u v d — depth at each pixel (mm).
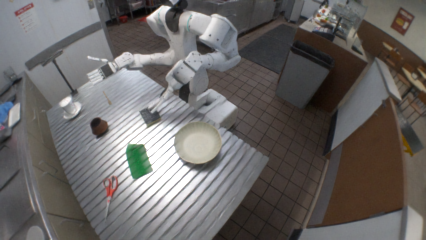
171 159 700
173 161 695
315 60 1417
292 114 1892
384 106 739
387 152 559
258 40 3207
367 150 770
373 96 966
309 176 1379
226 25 630
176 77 770
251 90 2143
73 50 1471
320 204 984
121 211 538
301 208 1187
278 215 1165
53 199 504
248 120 1814
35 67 1159
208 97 1546
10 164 437
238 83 2227
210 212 572
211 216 552
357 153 881
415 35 2267
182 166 692
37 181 472
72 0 1130
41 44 1105
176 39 790
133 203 575
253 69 2472
